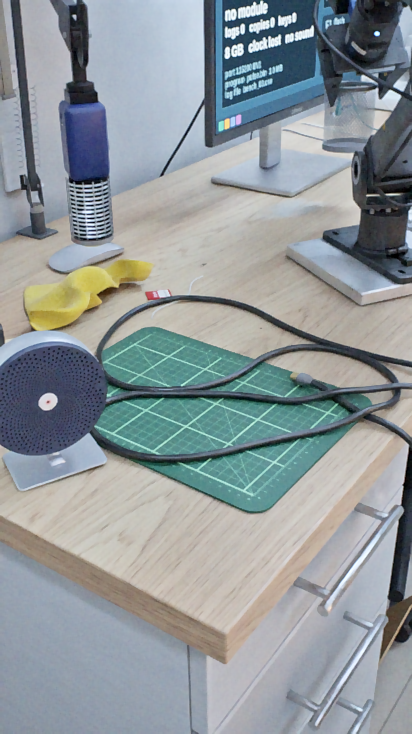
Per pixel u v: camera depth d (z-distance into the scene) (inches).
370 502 34.44
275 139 58.68
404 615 51.45
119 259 45.54
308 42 55.39
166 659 25.82
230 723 27.83
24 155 49.04
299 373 33.12
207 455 28.64
